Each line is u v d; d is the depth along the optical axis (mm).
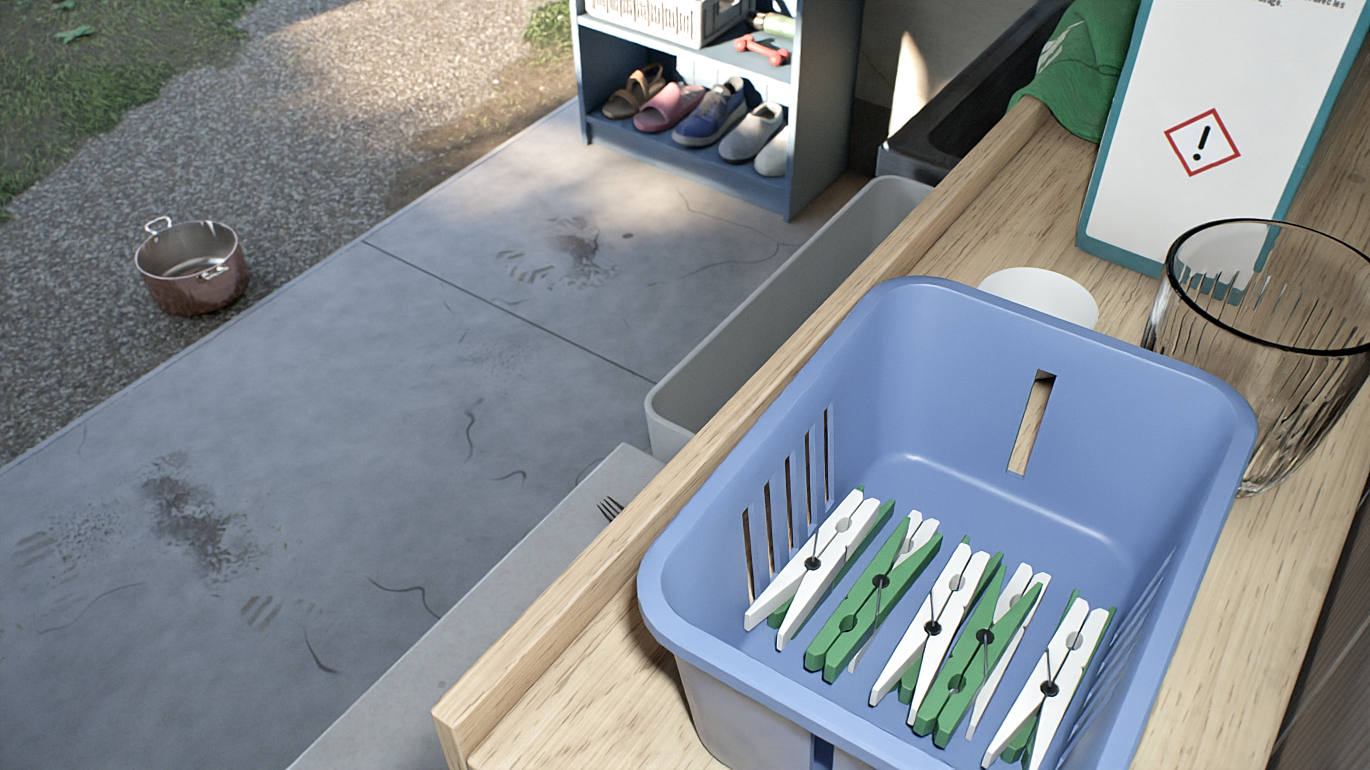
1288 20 443
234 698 1936
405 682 990
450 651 1013
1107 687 327
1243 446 349
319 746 945
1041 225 582
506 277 2800
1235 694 380
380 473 2318
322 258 2886
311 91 3533
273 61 3685
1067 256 562
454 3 3993
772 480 371
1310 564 420
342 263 2850
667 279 2786
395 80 3580
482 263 2843
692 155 3025
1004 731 345
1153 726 372
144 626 2047
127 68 3660
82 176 3181
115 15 3911
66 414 2474
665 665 391
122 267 2868
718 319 2670
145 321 2707
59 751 1866
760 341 1390
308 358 2584
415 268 2831
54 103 3495
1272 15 446
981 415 429
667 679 387
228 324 2686
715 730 343
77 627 2047
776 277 1363
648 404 1202
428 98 3492
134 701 1934
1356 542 421
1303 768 319
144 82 3562
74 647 2016
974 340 413
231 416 2447
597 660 393
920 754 275
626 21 2904
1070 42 681
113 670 1980
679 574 330
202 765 1845
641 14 2942
